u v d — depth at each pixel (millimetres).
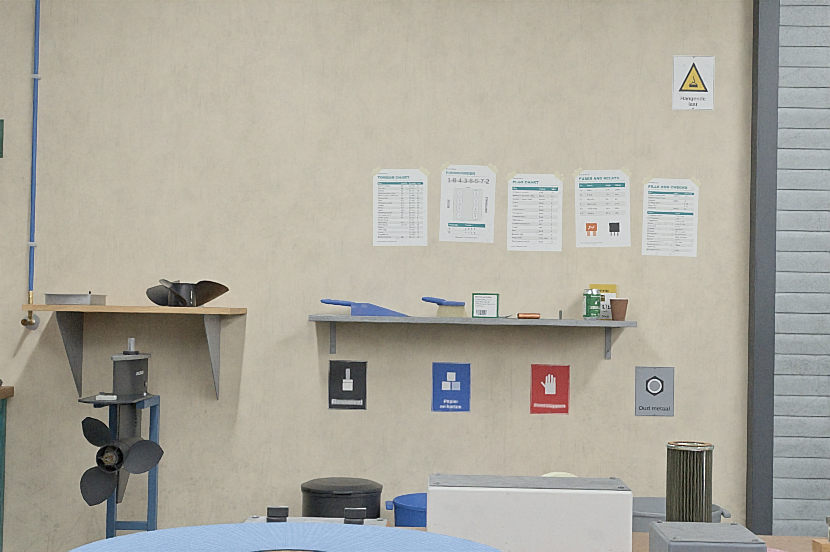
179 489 5047
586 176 5037
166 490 5048
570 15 5051
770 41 4939
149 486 4779
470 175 5046
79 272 5072
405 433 5033
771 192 4928
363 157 5057
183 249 5065
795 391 4920
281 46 5072
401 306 5043
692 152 5031
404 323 5041
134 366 4639
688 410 5011
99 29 5089
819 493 4910
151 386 5057
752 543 1457
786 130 4942
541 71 5049
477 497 1462
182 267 5064
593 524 1459
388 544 775
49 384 5065
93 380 5062
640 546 1890
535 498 1460
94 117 5082
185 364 5056
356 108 5061
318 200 5058
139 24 5086
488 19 5057
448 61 5058
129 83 5082
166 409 5054
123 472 4638
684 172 5030
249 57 5074
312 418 5041
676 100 5034
